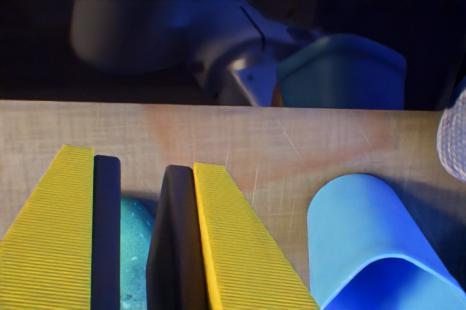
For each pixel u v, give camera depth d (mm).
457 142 532
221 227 71
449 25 500
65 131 560
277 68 512
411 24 498
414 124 577
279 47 502
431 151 586
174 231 72
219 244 68
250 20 490
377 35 501
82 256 63
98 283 65
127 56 500
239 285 64
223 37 496
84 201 70
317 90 524
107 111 557
